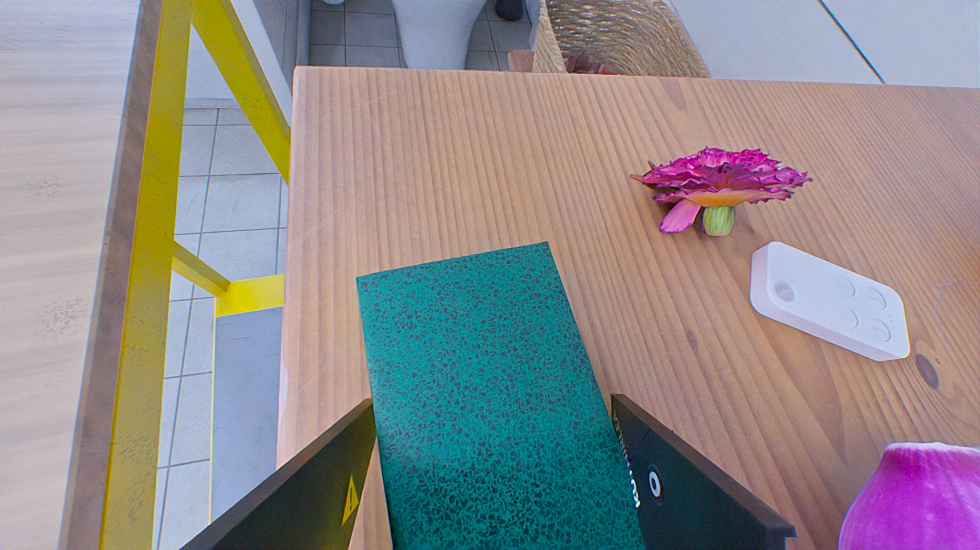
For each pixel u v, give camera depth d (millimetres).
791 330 178
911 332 191
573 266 171
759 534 55
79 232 160
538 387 114
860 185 231
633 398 151
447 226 168
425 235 164
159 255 197
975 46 413
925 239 222
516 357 117
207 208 1076
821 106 258
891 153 251
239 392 690
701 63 737
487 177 183
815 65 575
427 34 1213
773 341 174
